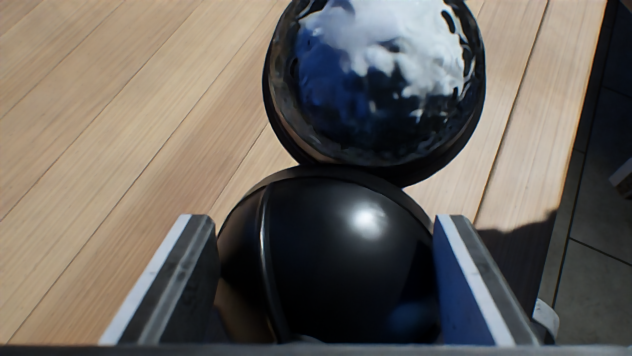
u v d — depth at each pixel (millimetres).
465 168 293
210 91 303
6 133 274
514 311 91
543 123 317
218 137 287
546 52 350
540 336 960
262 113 299
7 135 273
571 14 374
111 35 317
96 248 247
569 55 351
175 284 101
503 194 287
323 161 150
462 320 104
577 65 347
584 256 1298
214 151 282
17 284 234
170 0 338
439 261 126
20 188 259
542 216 282
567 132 315
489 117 315
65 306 231
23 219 250
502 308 92
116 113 288
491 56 343
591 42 360
